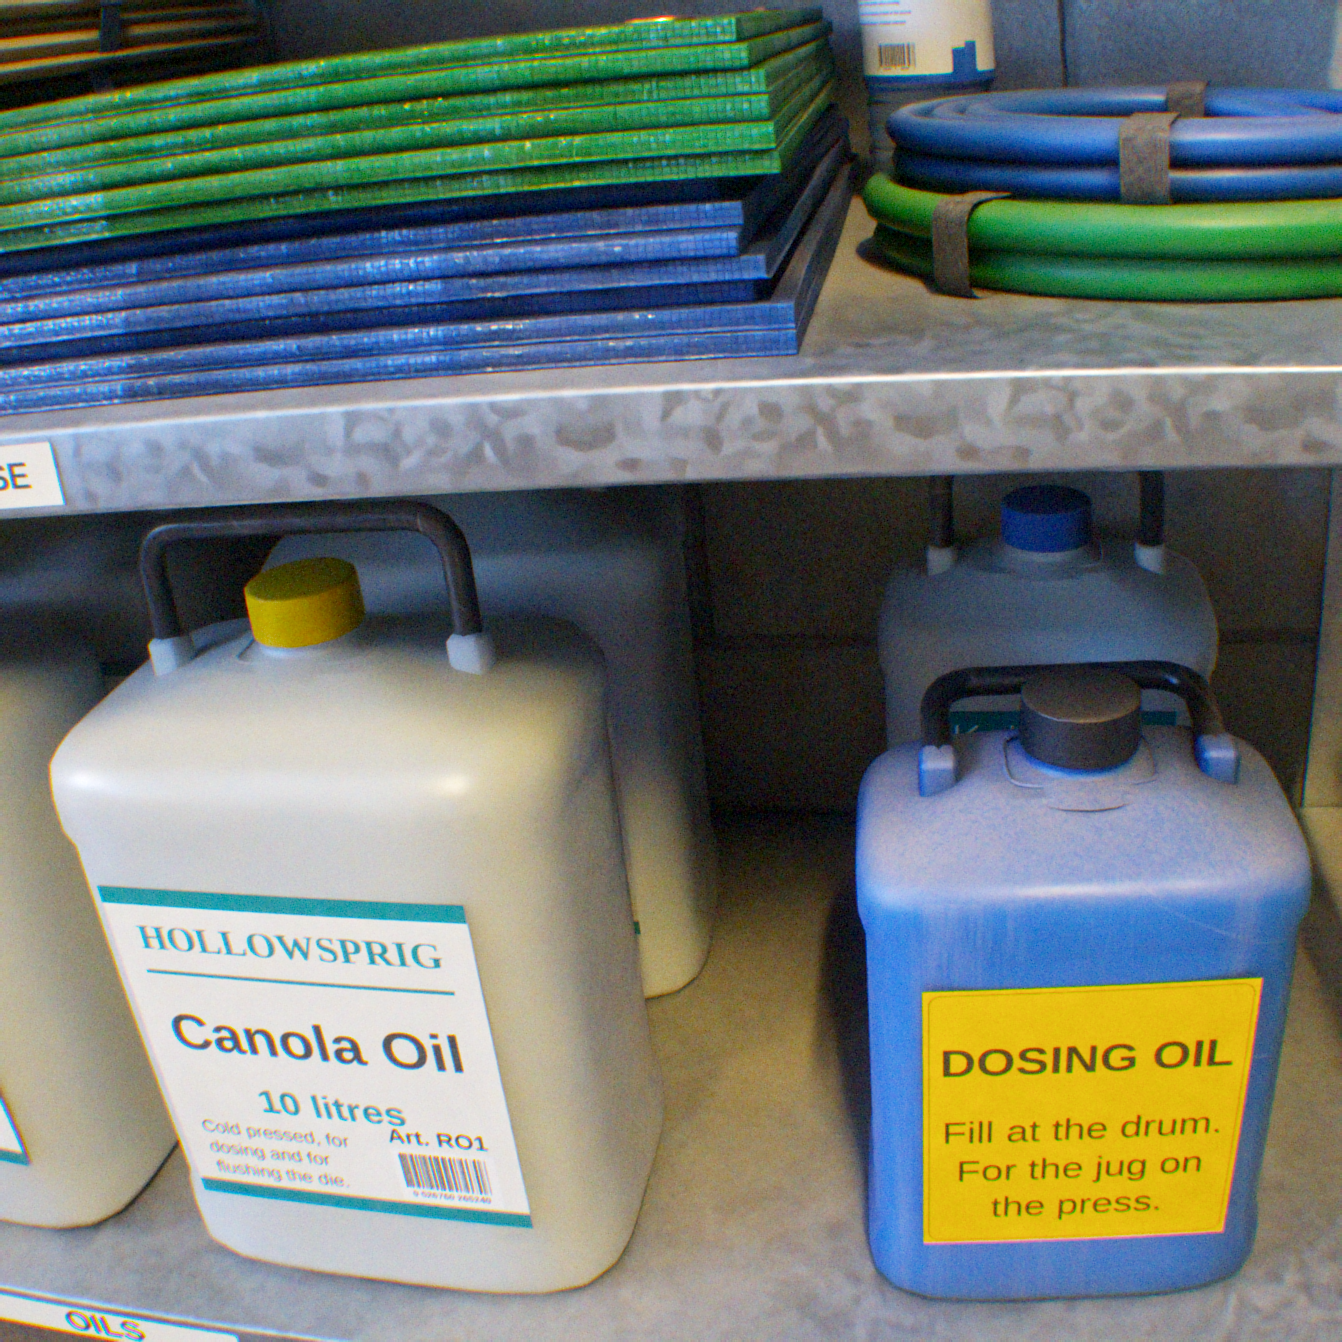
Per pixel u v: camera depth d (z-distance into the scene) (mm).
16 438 463
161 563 617
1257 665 957
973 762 592
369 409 440
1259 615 942
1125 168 449
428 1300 664
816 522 965
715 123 422
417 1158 628
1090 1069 566
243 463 454
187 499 463
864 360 426
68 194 451
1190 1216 596
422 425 439
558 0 847
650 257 431
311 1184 650
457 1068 599
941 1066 572
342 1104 622
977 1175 596
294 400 450
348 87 430
